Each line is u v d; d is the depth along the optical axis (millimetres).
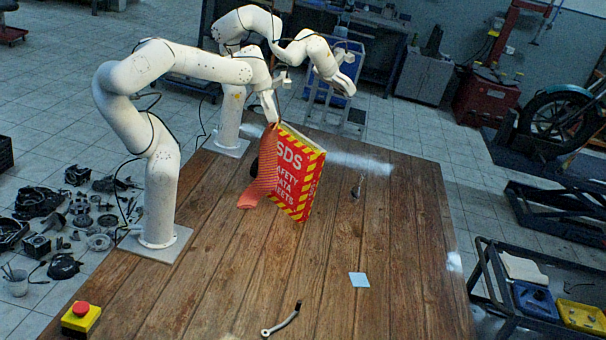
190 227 1607
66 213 2718
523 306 1689
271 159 1689
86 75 4567
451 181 4307
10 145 2990
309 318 1370
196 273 1426
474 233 3612
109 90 1235
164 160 1336
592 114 3580
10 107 3722
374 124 5104
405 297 1539
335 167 2216
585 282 1904
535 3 5679
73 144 3459
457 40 6041
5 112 3639
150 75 1191
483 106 5512
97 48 5261
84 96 4170
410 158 2488
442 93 5884
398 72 6170
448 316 1505
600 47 5782
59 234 2633
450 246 1853
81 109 3950
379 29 6146
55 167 3166
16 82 4117
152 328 1222
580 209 4316
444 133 5336
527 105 3666
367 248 1724
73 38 5370
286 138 1712
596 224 4199
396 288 1567
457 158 4798
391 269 1649
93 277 1325
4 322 2087
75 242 2607
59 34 5383
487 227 3733
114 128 1252
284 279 1488
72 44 5200
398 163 2403
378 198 2054
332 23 6215
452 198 4026
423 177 2328
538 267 1932
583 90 3506
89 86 4372
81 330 1128
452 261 1769
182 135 3943
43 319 2144
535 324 1607
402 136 4984
